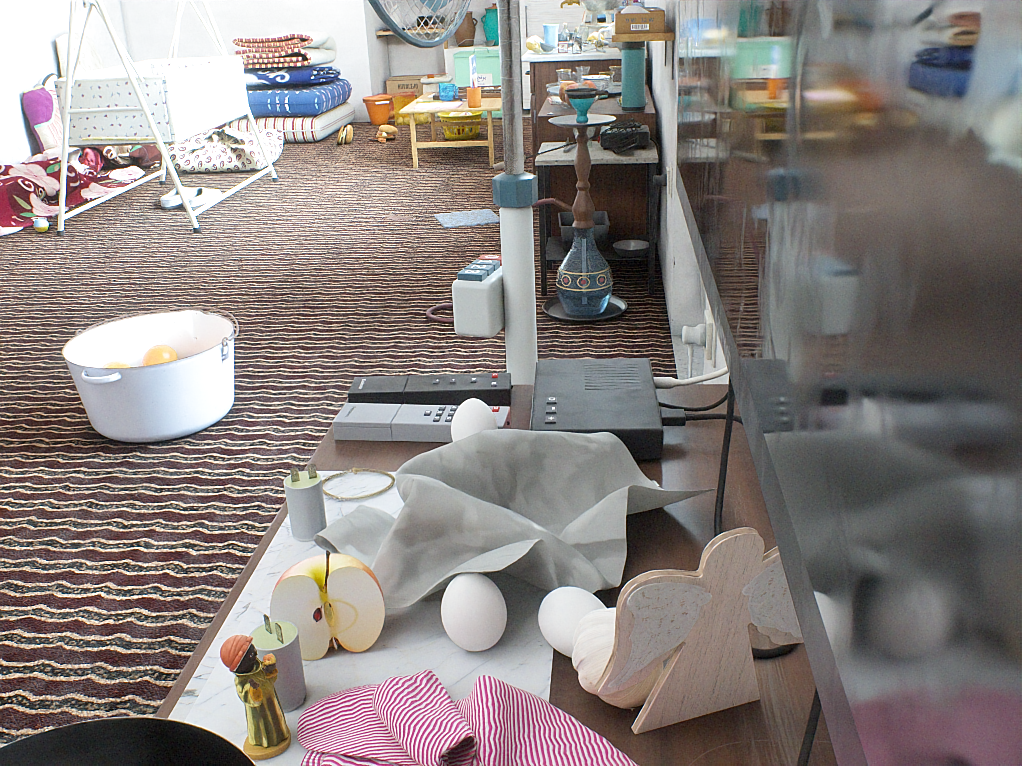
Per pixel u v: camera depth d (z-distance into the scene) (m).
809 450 0.246
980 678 0.130
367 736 0.578
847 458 0.206
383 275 3.365
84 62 6.056
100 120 3.985
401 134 6.306
